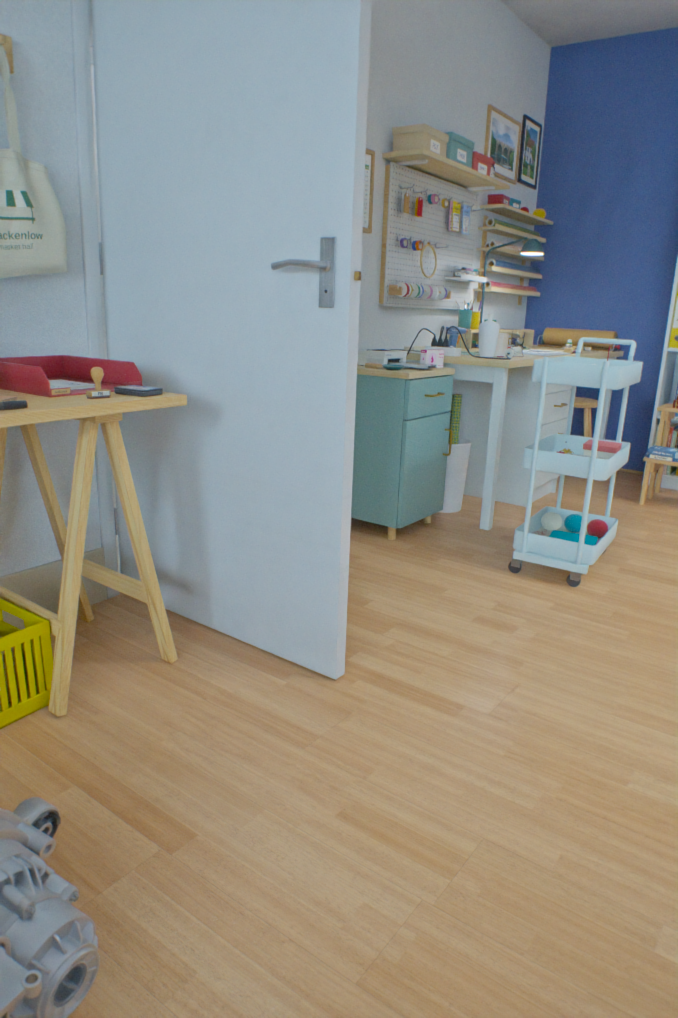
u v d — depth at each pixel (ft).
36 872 2.941
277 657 6.175
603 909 3.604
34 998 2.585
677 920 3.536
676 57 12.082
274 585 5.971
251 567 6.096
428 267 10.978
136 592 5.841
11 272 5.492
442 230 11.099
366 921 3.500
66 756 4.699
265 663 6.063
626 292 13.532
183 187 5.593
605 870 3.870
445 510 10.811
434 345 9.857
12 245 5.458
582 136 13.352
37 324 6.047
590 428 13.726
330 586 5.583
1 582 6.220
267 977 3.171
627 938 3.427
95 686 5.585
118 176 6.033
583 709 5.506
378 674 5.948
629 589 8.006
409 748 4.945
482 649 6.455
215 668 5.946
